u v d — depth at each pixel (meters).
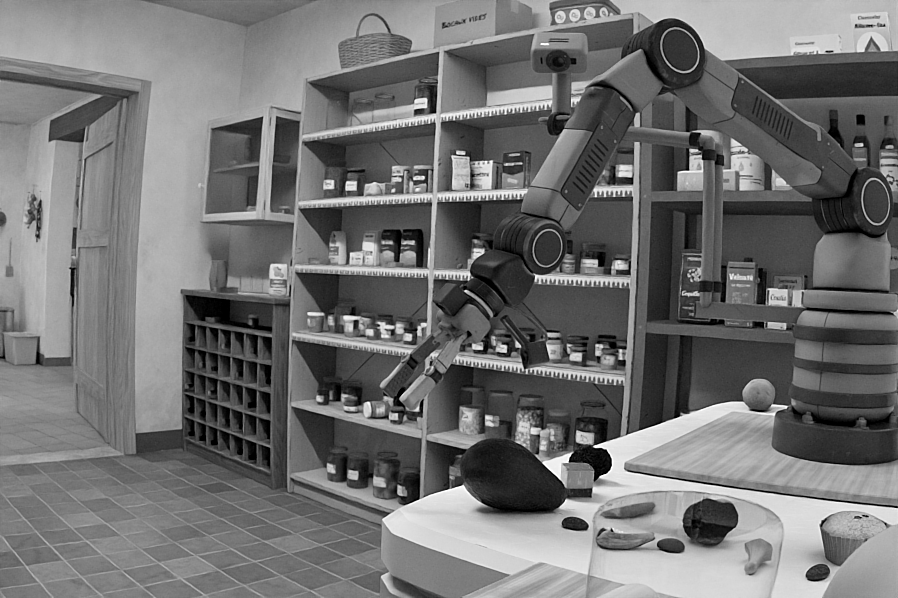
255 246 4.315
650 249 2.493
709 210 1.070
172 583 2.340
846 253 0.890
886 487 0.720
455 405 3.139
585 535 0.653
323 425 3.752
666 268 2.601
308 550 2.826
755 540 0.563
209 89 4.323
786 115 0.855
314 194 3.654
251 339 3.827
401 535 0.671
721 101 0.829
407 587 0.686
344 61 3.436
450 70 3.029
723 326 2.182
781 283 2.237
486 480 0.703
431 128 3.236
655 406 2.588
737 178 2.154
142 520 2.940
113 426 4.061
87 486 3.287
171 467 3.839
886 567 0.236
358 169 3.500
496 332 3.166
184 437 4.214
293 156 4.053
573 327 2.921
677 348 2.627
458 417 3.157
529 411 2.849
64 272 7.032
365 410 3.295
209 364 4.059
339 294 3.816
